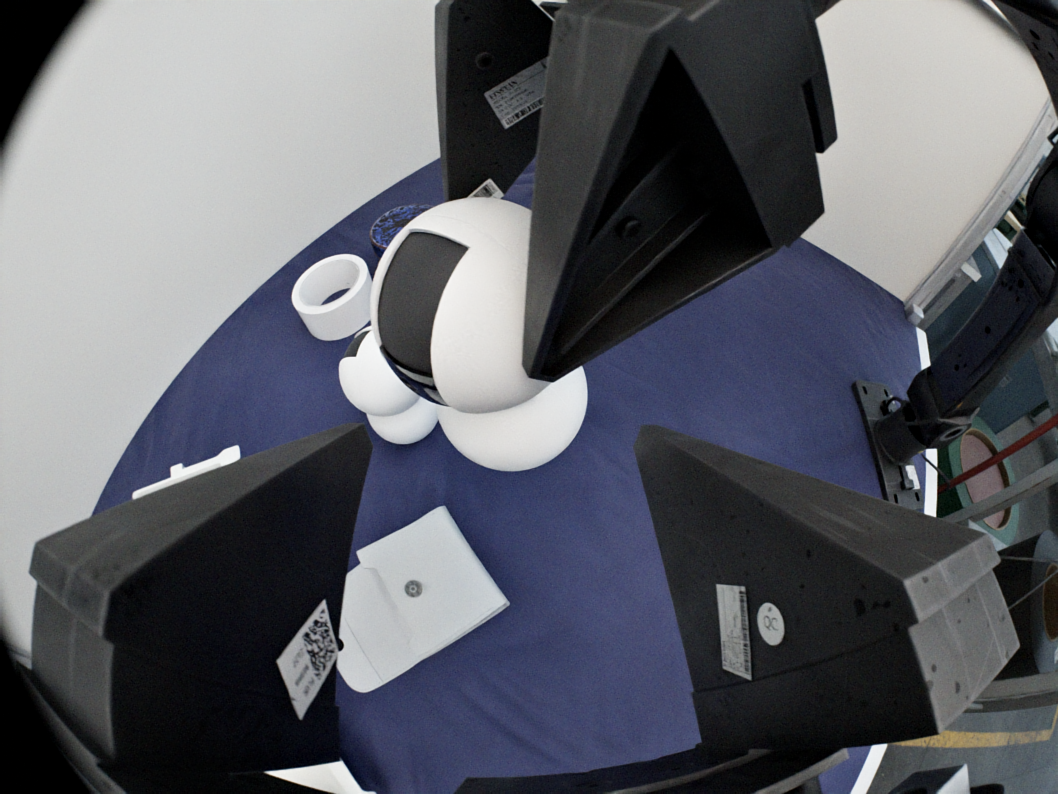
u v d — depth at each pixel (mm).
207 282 336
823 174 543
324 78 332
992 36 180
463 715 238
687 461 85
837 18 325
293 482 59
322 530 69
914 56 301
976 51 222
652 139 68
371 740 207
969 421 290
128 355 245
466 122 112
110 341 212
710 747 60
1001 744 579
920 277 565
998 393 1043
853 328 541
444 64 92
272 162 344
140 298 241
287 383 362
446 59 90
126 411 258
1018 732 581
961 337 267
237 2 142
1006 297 196
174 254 269
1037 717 587
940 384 303
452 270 100
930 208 466
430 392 116
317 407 355
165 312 287
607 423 396
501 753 224
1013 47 165
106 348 208
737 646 59
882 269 604
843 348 512
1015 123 257
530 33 94
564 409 166
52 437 131
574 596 306
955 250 465
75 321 150
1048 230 132
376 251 419
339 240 489
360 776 184
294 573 54
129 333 239
